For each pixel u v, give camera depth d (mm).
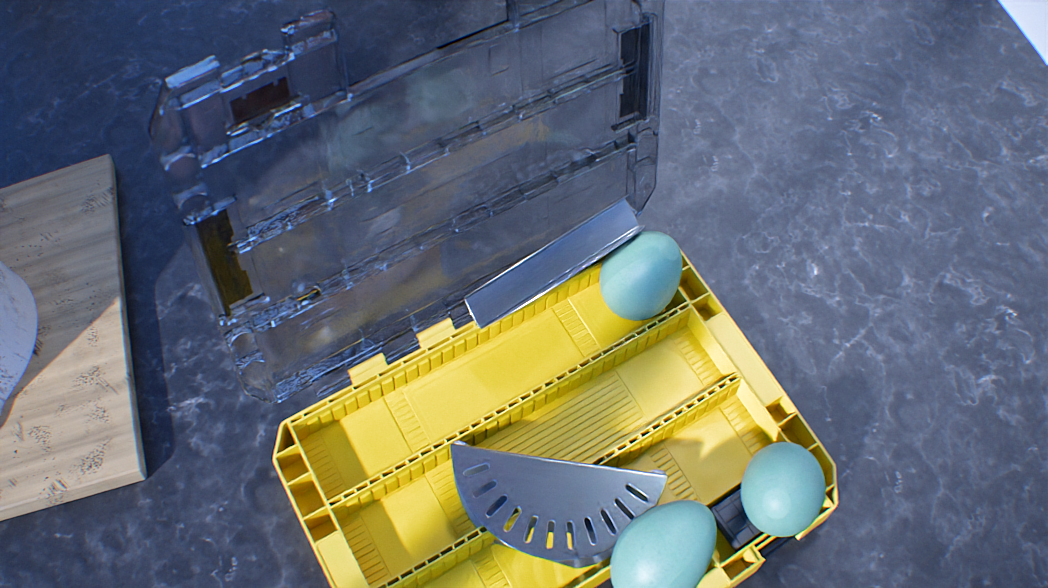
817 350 759
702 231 812
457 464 661
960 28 982
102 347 702
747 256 802
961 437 726
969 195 856
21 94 858
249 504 667
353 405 701
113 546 642
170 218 789
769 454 627
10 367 671
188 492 668
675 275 713
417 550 657
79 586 625
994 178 870
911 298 791
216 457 684
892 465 711
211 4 927
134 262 765
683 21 946
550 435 708
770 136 873
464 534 666
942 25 981
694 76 906
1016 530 686
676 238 807
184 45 896
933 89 926
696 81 903
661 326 739
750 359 725
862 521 686
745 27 948
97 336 707
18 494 636
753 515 618
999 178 871
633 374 737
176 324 738
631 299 719
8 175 806
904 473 708
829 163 862
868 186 851
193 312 744
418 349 739
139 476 662
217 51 893
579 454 701
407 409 712
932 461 714
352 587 620
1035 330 783
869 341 766
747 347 730
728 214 823
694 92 895
